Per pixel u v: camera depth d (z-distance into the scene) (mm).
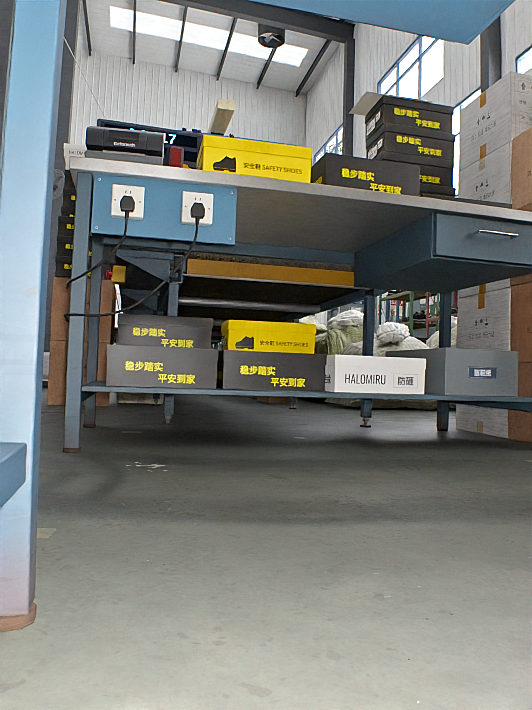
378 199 1717
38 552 689
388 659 456
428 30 609
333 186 1683
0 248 485
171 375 1685
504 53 8325
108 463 1365
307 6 577
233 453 1617
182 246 2262
